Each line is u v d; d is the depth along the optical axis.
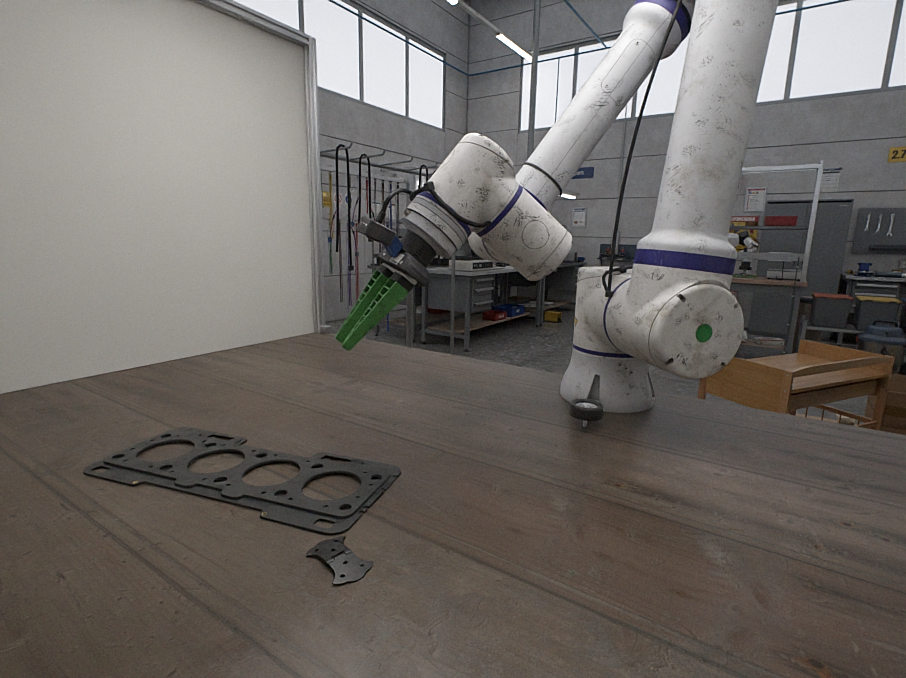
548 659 0.392
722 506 0.625
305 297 1.631
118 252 1.142
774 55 6.373
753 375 1.844
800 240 6.087
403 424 0.875
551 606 0.448
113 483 0.651
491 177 0.684
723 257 0.741
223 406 0.947
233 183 1.365
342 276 6.929
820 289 6.047
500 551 0.526
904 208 5.837
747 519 0.596
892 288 5.481
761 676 0.380
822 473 0.721
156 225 1.206
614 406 0.955
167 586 0.464
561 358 5.005
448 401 1.003
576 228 8.175
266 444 0.781
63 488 0.635
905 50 5.679
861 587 0.482
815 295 4.700
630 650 0.402
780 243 6.209
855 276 5.614
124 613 0.430
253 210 1.428
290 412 0.923
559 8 7.793
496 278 7.142
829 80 6.100
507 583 0.477
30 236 1.002
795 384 1.793
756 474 0.713
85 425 0.842
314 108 1.541
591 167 7.880
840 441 0.840
